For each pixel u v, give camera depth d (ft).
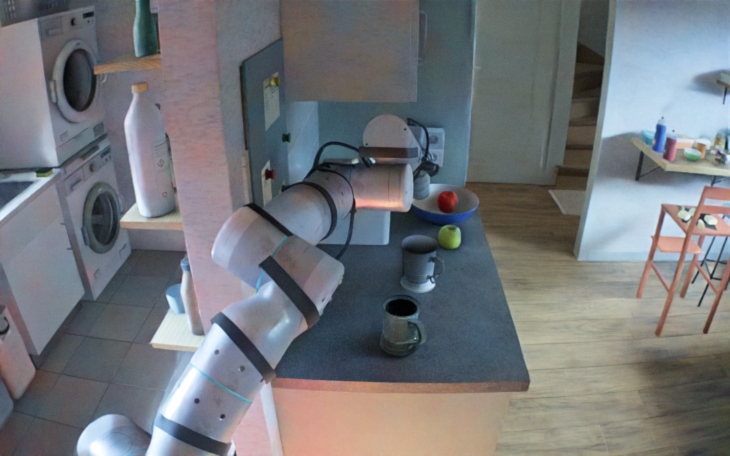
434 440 4.074
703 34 8.261
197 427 1.961
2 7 6.655
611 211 10.310
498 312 4.496
